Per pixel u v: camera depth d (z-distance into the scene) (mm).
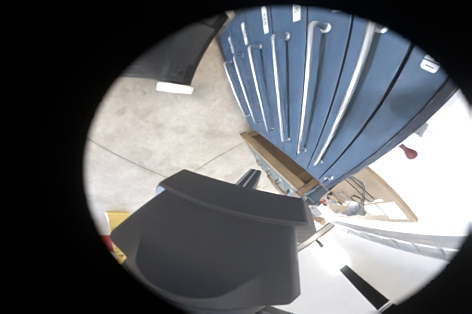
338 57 64
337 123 151
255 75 182
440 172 182
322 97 159
